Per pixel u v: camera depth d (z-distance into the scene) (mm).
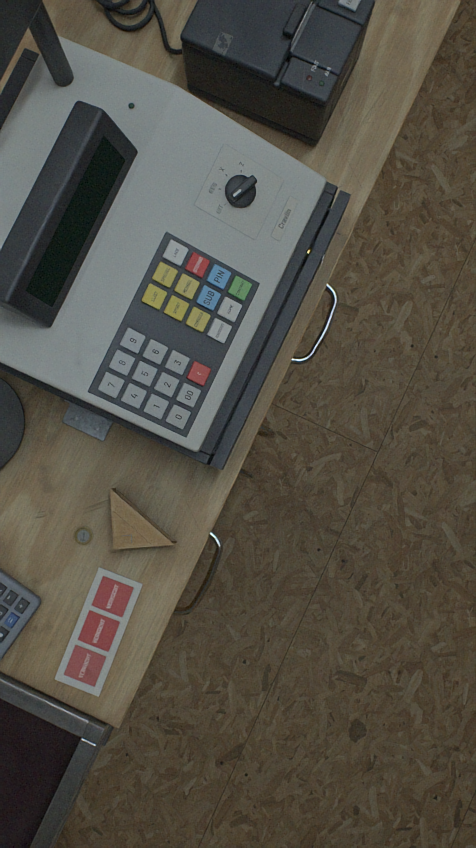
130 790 1664
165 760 1669
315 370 1738
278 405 1732
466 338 1743
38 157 668
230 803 1661
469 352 1741
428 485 1716
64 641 808
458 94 1790
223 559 1704
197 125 677
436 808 1660
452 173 1775
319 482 1717
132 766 1668
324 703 1678
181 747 1671
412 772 1666
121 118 669
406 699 1679
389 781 1665
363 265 1757
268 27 743
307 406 1731
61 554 815
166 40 854
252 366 731
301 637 1690
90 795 1663
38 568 814
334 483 1717
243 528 1709
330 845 1654
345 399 1732
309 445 1724
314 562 1703
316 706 1678
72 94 673
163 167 671
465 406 1731
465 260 1758
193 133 677
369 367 1738
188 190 679
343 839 1655
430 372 1737
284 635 1690
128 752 1671
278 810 1660
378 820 1658
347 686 1681
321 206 743
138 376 671
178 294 682
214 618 1693
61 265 633
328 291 935
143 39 862
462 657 1686
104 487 821
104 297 663
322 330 930
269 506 1713
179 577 813
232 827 1657
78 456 824
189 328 687
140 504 819
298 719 1675
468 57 1797
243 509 1713
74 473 822
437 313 1748
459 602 1695
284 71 745
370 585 1699
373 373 1737
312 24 745
